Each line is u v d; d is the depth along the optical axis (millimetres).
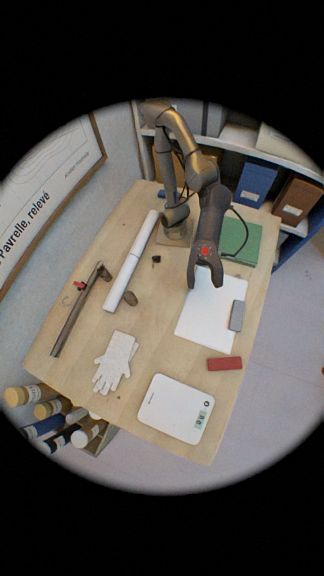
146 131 714
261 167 686
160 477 1161
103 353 635
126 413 565
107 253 774
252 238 736
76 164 552
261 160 698
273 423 1244
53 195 525
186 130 363
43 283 636
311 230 835
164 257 751
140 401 576
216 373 592
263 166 683
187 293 692
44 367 627
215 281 442
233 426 1264
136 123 686
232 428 1259
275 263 1195
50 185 498
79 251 763
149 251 765
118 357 616
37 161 417
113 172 758
